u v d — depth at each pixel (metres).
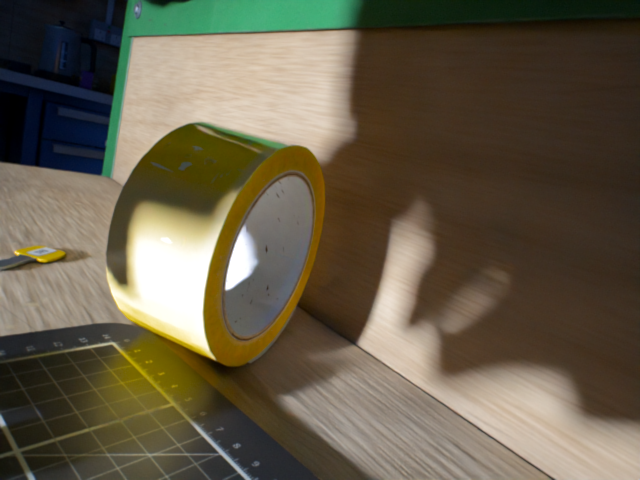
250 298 0.243
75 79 1.911
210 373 0.201
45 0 2.003
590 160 0.183
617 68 0.177
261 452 0.154
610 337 0.175
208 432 0.158
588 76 0.185
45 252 0.284
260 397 0.192
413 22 0.245
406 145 0.251
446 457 0.183
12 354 0.174
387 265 0.257
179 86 0.468
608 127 0.179
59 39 1.836
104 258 0.308
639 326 0.168
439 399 0.228
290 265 0.249
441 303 0.230
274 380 0.208
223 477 0.139
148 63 0.533
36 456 0.130
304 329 0.273
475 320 0.216
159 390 0.174
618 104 0.177
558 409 0.187
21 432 0.137
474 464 0.183
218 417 0.167
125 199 0.177
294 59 0.328
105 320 0.225
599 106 0.181
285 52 0.337
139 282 0.178
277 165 0.186
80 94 1.553
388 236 0.257
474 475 0.176
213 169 0.174
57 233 0.335
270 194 0.242
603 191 0.179
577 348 0.183
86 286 0.258
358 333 0.270
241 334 0.208
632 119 0.173
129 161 0.564
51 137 1.558
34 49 2.032
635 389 0.168
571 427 0.183
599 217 0.180
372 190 0.268
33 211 0.374
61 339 0.192
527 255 0.200
